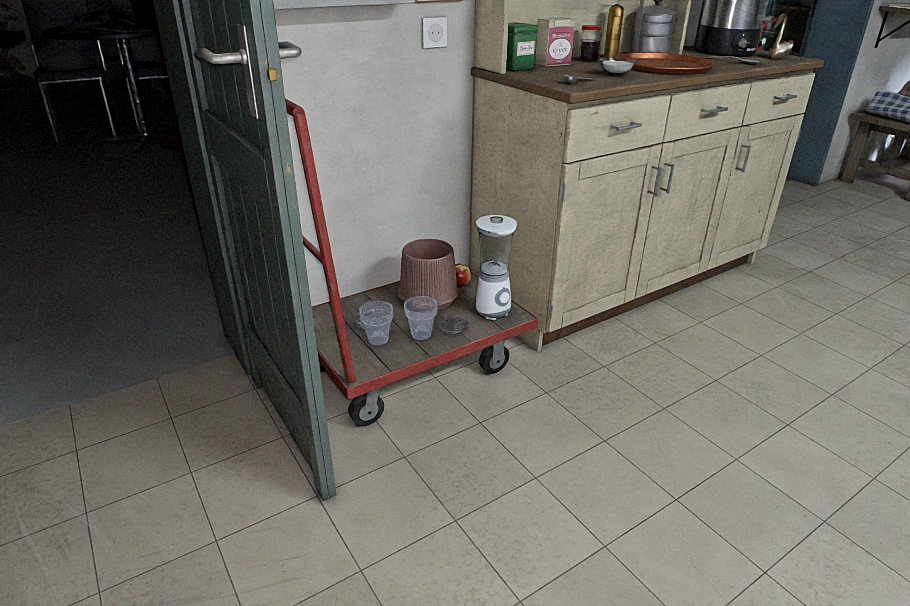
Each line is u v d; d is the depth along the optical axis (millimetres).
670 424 1740
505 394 1851
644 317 2243
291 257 1141
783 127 2227
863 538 1398
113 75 6059
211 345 2058
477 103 1942
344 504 1479
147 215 3038
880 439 1687
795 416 1772
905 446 1663
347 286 2006
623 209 1919
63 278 2458
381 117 1809
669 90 1813
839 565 1336
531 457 1623
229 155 1304
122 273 2500
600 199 1836
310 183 1271
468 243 2221
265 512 1454
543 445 1663
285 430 1703
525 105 1749
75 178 3517
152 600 1250
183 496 1492
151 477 1543
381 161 1874
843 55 3195
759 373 1952
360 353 1688
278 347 1491
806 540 1394
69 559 1329
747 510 1471
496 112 1872
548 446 1660
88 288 2388
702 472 1580
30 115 4842
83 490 1501
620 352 2048
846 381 1918
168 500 1480
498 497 1504
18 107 5090
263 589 1278
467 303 1929
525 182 1847
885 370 1970
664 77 1798
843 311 2294
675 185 2018
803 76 2156
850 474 1573
